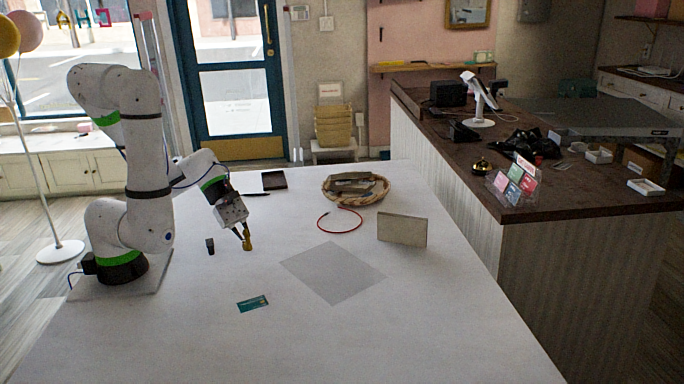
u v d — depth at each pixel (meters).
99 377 1.107
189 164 1.587
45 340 1.232
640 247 1.639
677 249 2.952
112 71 1.214
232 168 4.533
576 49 4.469
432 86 2.841
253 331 1.234
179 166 1.586
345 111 4.179
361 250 1.583
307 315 1.285
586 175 1.796
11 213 3.805
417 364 1.107
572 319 1.749
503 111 2.677
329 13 4.124
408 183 2.084
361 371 1.094
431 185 2.425
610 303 1.734
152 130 1.228
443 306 1.298
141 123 1.206
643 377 2.039
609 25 4.274
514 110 2.688
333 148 4.317
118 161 3.945
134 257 1.446
